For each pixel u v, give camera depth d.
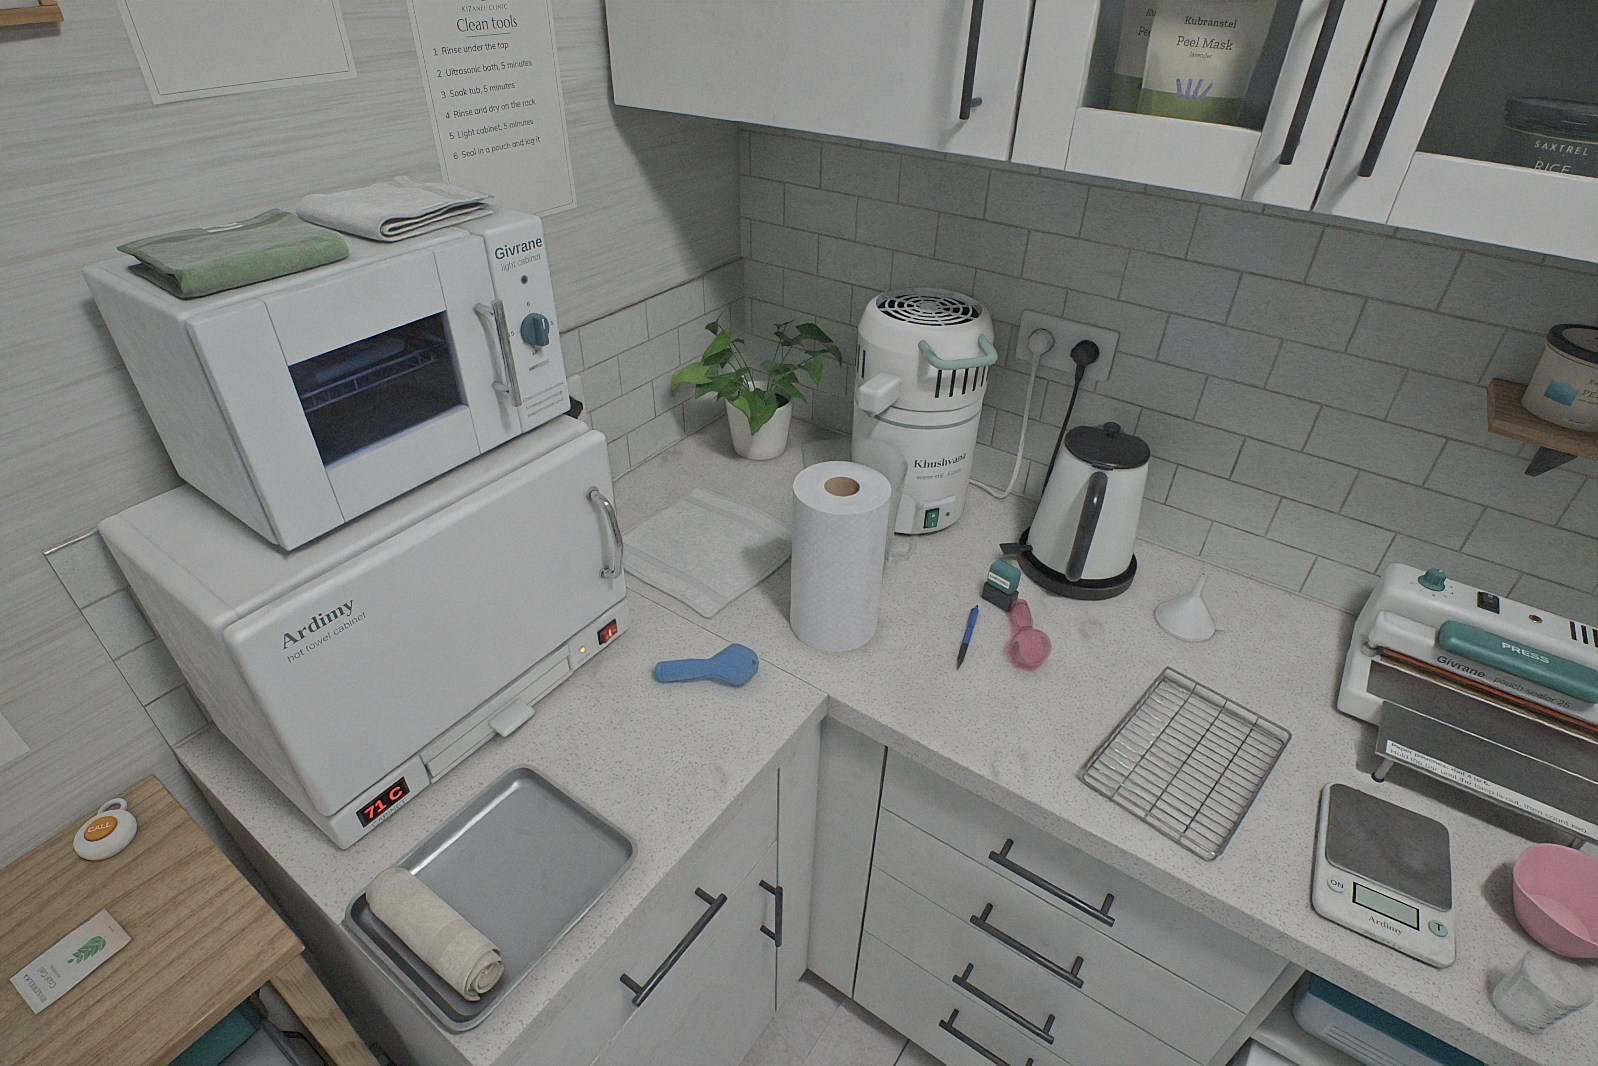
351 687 0.776
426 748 0.892
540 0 1.022
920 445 1.222
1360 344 1.026
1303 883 0.843
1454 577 1.088
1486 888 0.837
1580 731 0.946
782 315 1.555
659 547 1.294
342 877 0.835
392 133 0.932
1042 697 1.054
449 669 0.874
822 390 1.586
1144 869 0.873
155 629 0.901
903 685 1.068
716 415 1.650
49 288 0.724
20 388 0.732
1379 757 0.977
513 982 0.733
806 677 1.077
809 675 1.080
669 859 0.861
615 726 1.006
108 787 0.923
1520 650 0.942
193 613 0.692
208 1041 0.860
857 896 1.304
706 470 1.490
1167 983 0.971
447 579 0.828
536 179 1.114
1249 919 0.819
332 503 0.749
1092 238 1.158
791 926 1.364
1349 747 0.990
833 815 1.228
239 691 0.736
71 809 0.896
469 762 0.958
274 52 0.804
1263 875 0.851
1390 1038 0.863
